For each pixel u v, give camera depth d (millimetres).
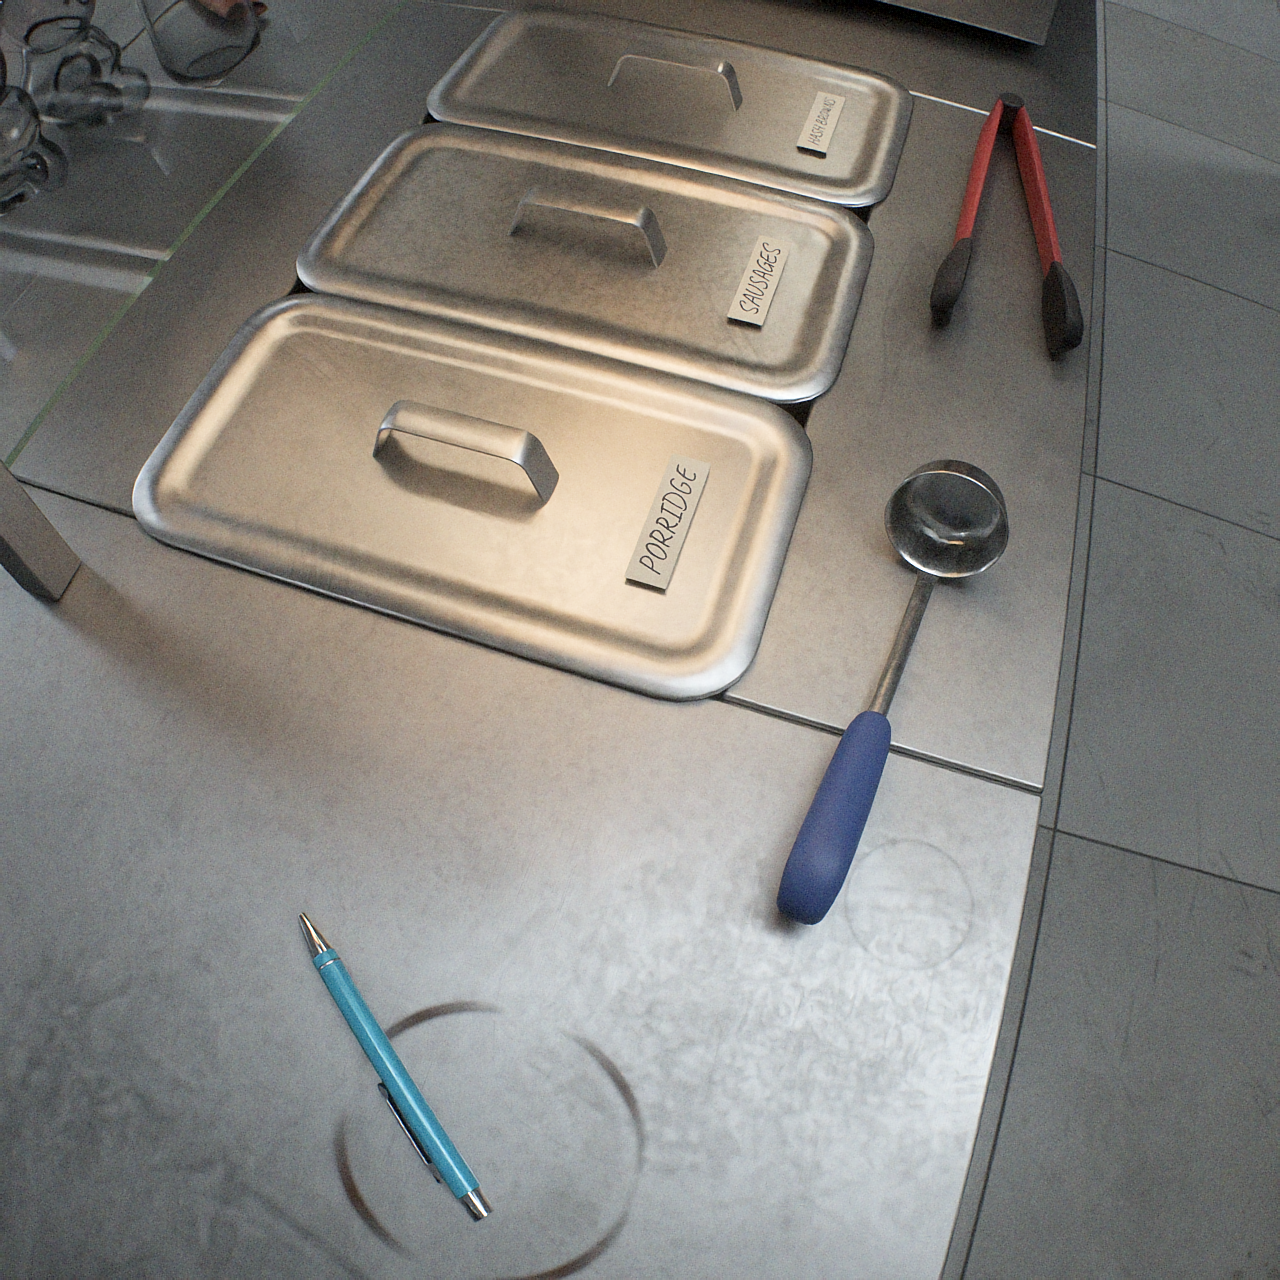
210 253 555
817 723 430
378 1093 350
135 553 454
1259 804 1372
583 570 457
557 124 614
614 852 399
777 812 410
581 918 386
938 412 515
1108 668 1469
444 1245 325
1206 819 1359
